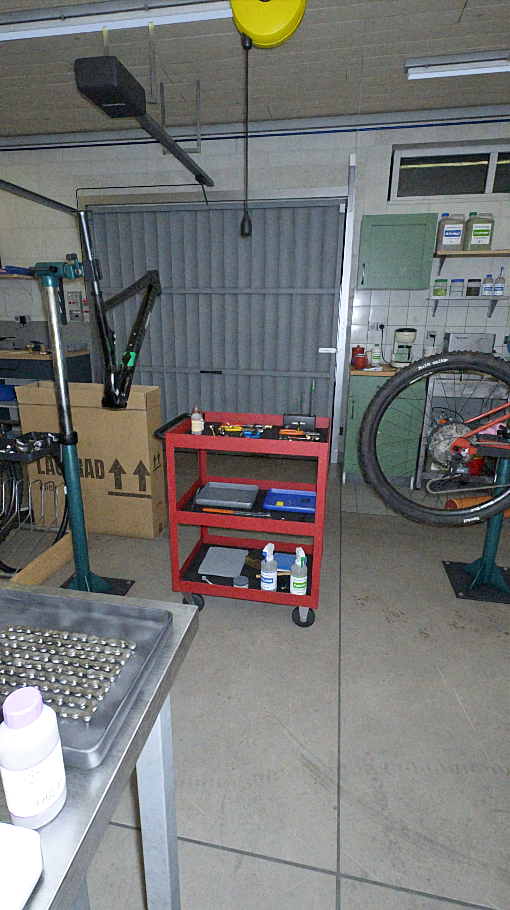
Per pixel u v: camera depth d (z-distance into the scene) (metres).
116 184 3.806
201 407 4.199
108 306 1.770
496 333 3.593
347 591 2.199
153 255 3.893
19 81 2.928
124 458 2.553
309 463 4.080
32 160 3.878
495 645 1.853
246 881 1.078
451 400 3.801
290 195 3.545
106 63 1.945
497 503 1.858
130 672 0.508
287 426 2.018
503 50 2.520
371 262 3.342
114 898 1.045
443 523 1.913
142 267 3.940
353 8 2.195
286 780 1.308
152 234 3.845
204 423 2.137
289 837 1.168
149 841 0.663
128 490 2.607
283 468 3.940
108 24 2.213
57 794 0.363
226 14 2.128
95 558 2.469
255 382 4.045
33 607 0.615
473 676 1.692
